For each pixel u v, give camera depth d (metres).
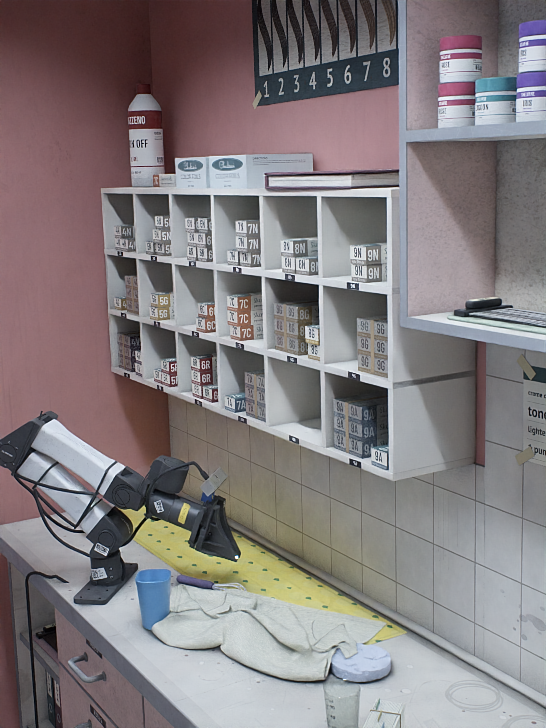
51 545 2.395
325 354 1.764
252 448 2.367
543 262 1.534
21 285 2.507
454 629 1.813
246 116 2.231
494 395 1.654
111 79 2.550
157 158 2.481
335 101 1.944
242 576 2.178
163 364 2.350
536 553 1.615
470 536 1.746
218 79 2.316
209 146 2.390
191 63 2.416
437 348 1.642
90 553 2.105
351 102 1.902
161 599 1.915
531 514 1.614
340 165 1.955
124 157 2.596
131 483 2.074
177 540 2.401
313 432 1.901
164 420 2.760
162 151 2.496
